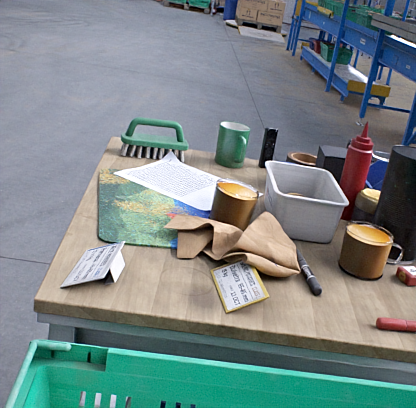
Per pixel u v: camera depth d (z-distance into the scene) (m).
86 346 0.735
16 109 4.601
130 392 0.741
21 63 6.139
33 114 4.560
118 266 0.927
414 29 4.987
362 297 1.017
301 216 1.162
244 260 0.981
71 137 4.213
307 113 6.408
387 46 5.993
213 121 5.358
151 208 1.192
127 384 0.739
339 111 6.826
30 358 0.695
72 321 0.860
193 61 8.222
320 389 0.759
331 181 1.283
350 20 8.239
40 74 5.836
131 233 1.073
